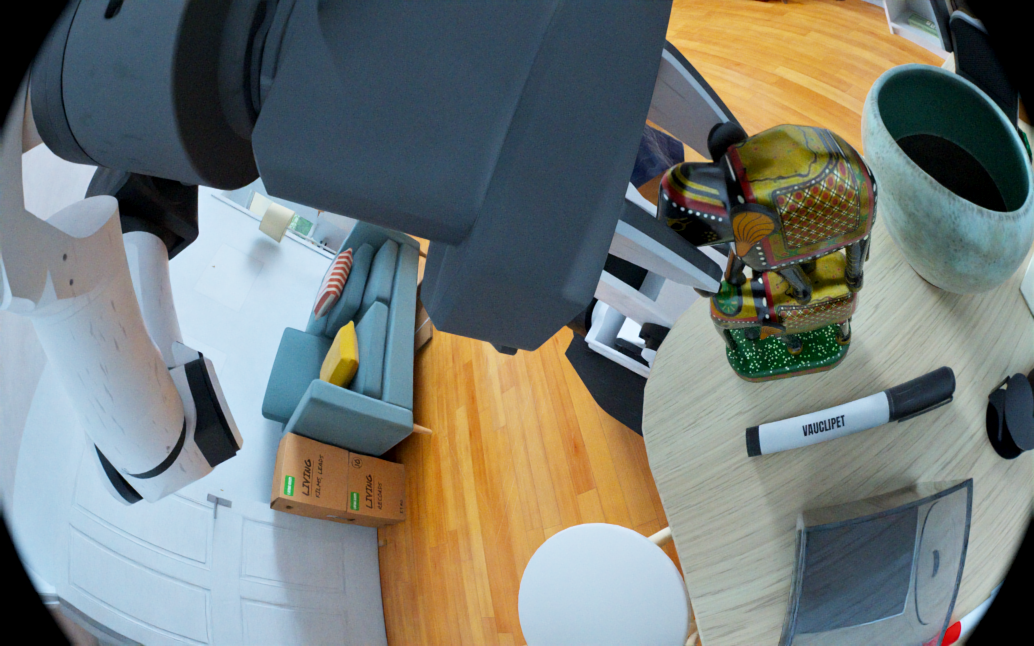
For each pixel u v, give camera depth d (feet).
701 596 0.444
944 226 0.169
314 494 4.319
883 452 0.313
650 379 0.753
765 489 0.465
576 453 3.540
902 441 0.288
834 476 0.374
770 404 0.526
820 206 0.203
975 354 0.185
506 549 3.589
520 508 3.735
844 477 0.358
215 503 3.580
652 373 0.755
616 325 2.698
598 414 3.554
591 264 0.192
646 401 0.737
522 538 3.512
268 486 4.966
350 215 0.170
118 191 0.456
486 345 5.563
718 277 0.318
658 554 1.277
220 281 6.330
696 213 0.281
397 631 4.168
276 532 4.280
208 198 6.891
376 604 4.646
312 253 9.341
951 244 0.167
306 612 3.632
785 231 0.245
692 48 4.638
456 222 0.171
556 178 0.171
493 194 0.165
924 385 0.257
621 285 1.093
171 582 2.118
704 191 0.267
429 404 6.152
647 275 1.270
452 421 5.419
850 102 2.141
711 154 0.293
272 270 7.832
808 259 0.272
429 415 6.006
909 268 0.350
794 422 0.442
